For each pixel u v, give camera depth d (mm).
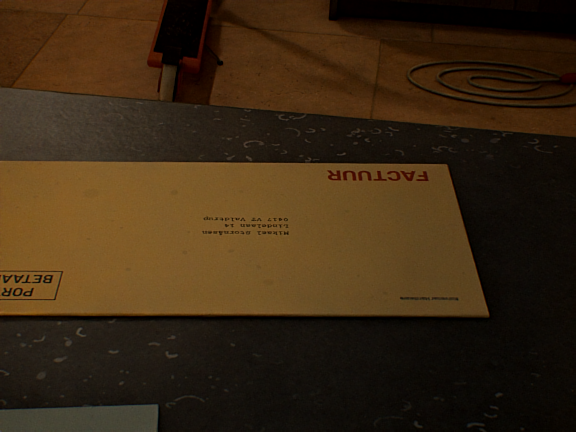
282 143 488
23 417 335
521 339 373
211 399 346
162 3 2508
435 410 343
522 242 424
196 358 363
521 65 2233
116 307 382
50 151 479
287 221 431
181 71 2022
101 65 2221
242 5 2505
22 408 341
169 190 449
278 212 436
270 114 512
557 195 454
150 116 508
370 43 2333
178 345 368
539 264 411
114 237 419
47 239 418
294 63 2242
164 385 351
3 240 417
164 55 1939
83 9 2471
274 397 347
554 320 383
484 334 375
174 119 506
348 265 406
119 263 405
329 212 437
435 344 370
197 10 2280
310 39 2347
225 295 389
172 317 381
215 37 2349
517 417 341
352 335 374
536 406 345
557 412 343
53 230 423
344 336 373
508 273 406
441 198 447
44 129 496
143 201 442
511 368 360
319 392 349
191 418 338
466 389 351
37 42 2313
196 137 492
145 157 476
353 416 340
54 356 362
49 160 472
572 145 490
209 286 394
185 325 377
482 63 2251
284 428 335
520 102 2106
